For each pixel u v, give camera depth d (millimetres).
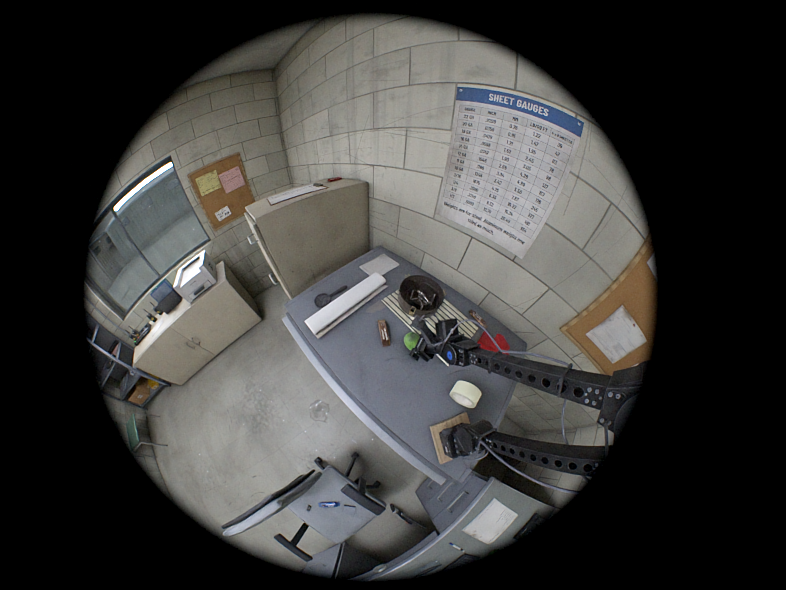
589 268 232
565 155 134
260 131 804
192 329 975
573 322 335
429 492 507
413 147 490
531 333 543
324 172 978
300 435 972
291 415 1077
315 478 415
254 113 629
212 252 1184
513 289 541
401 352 600
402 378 535
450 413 439
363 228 999
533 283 452
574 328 338
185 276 862
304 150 946
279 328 1632
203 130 428
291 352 1463
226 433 834
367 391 507
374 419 468
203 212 903
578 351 338
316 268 917
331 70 316
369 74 291
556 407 488
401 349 608
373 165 687
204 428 786
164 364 752
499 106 175
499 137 256
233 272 1504
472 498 282
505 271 535
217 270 1177
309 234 744
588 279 246
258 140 858
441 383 514
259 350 1449
